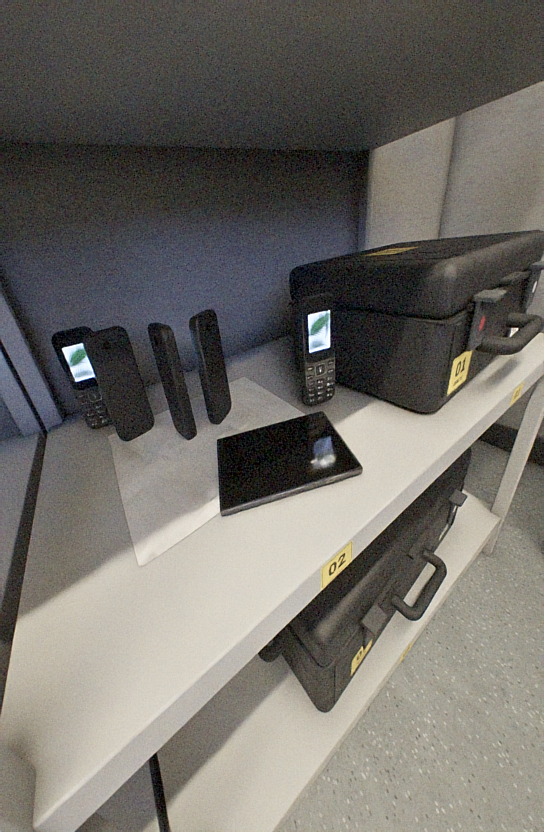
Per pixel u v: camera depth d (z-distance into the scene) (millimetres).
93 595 226
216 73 299
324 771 492
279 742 436
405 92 415
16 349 430
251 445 353
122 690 174
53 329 480
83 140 407
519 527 814
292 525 257
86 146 436
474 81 415
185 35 240
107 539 271
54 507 318
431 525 532
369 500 269
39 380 457
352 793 469
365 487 283
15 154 397
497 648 598
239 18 231
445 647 611
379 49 302
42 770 150
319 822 450
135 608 214
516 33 312
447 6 255
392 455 316
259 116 419
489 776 466
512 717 516
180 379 347
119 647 193
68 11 201
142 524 279
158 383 588
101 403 442
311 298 359
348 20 253
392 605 502
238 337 691
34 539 283
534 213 824
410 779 474
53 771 149
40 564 257
